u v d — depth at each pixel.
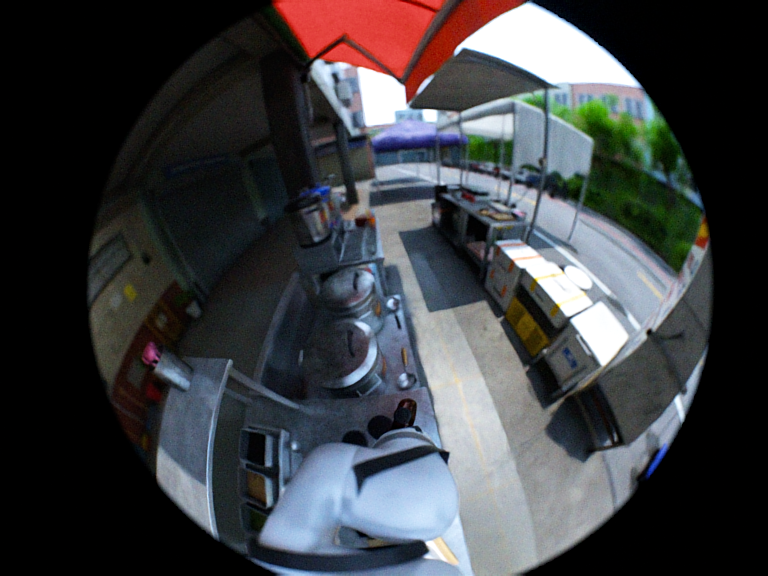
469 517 0.399
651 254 2.014
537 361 1.175
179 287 1.792
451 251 2.622
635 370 0.303
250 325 1.838
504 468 0.627
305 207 0.878
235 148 2.801
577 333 0.711
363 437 0.361
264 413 0.402
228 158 2.839
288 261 3.043
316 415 0.421
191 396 0.153
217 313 2.088
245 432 0.288
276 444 0.304
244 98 1.000
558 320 0.892
